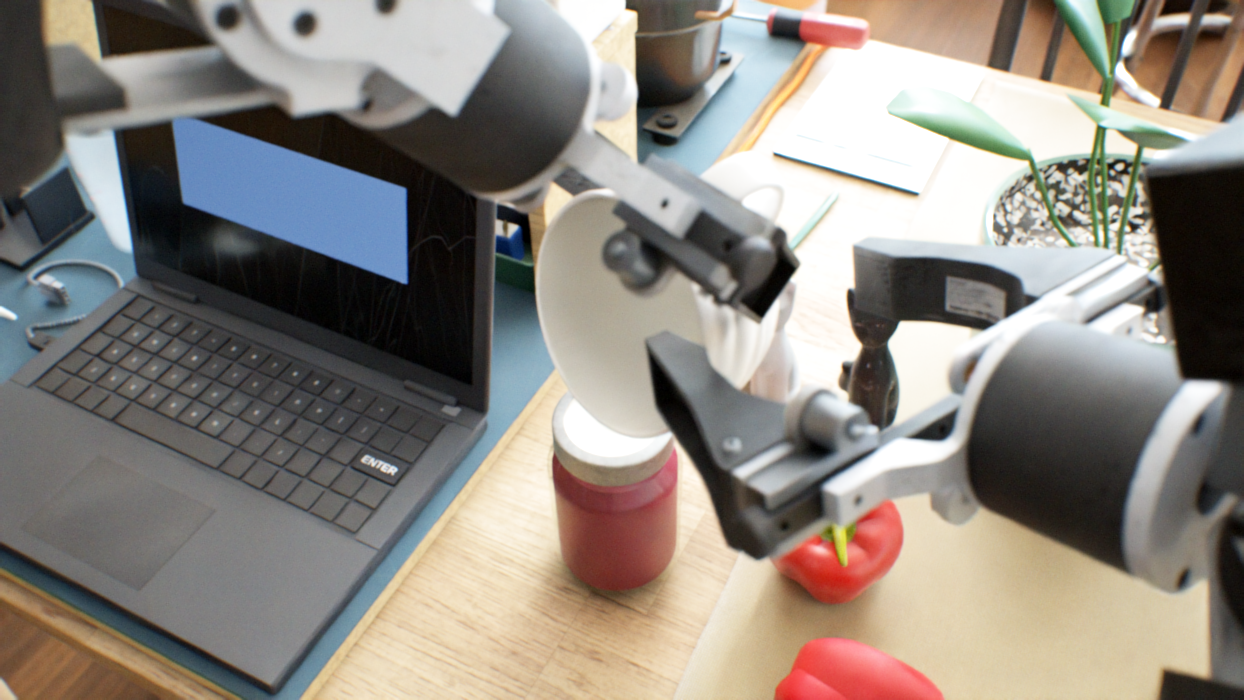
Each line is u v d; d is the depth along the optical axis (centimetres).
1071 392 27.1
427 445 76.0
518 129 29.1
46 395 79.9
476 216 70.0
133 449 75.9
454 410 77.9
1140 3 274.3
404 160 70.5
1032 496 27.8
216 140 77.3
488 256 71.0
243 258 81.6
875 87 110.9
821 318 88.5
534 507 75.8
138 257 87.2
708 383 32.2
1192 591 70.2
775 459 28.4
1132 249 72.7
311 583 68.3
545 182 31.1
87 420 77.8
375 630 69.4
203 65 25.8
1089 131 105.5
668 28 97.2
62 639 71.0
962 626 68.8
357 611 68.6
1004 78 112.7
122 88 23.0
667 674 67.0
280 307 82.2
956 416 30.9
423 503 73.3
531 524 74.9
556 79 29.3
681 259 29.7
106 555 69.9
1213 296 21.4
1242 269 20.7
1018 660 67.1
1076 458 26.6
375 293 77.0
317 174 74.4
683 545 73.5
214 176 79.0
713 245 29.0
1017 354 28.6
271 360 81.8
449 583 71.7
